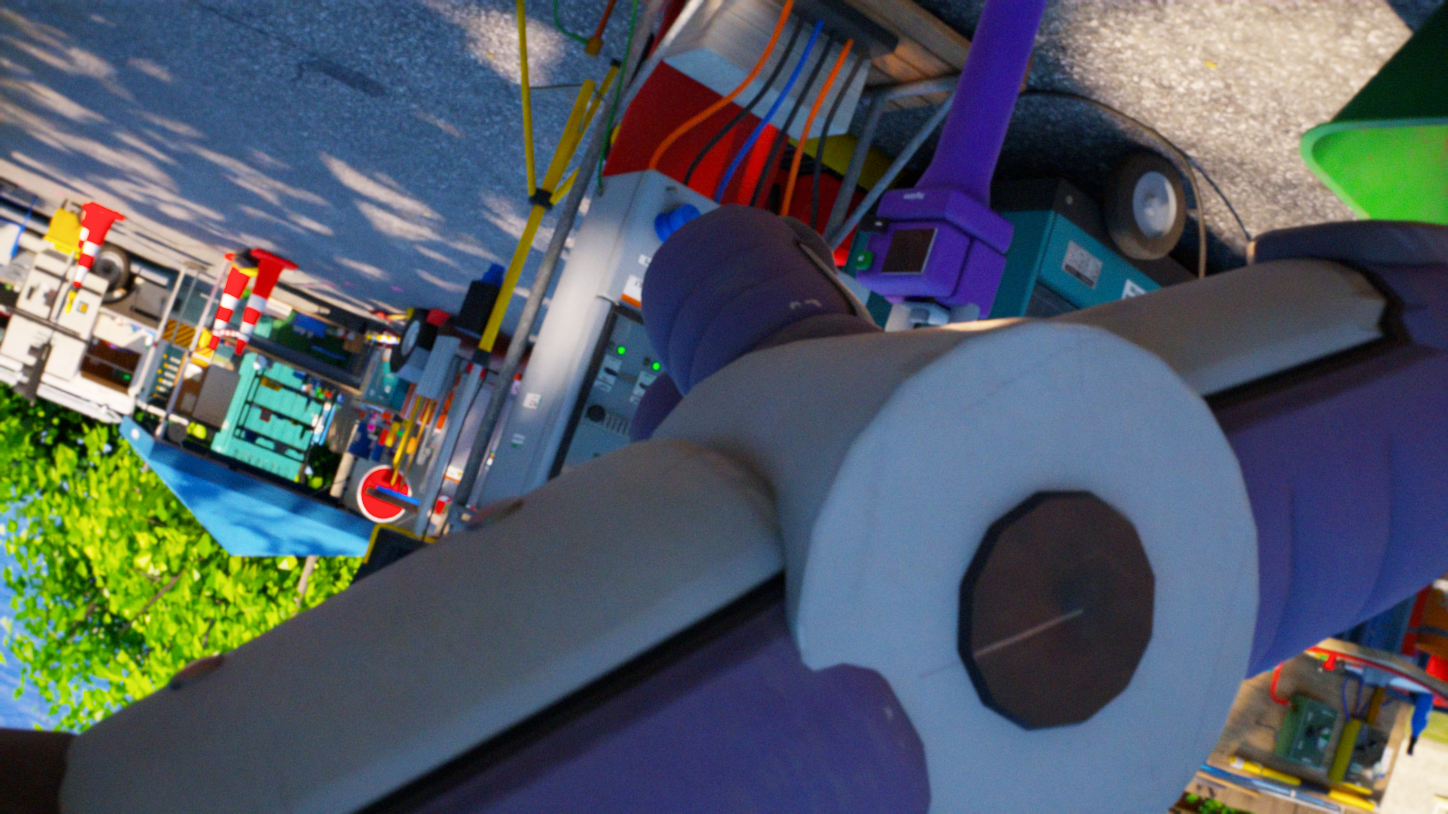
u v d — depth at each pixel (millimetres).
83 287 15899
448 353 10480
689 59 2756
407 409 11261
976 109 1136
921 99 3015
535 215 3375
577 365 2420
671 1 3006
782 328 95
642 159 3002
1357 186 1514
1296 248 58
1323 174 1488
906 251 1111
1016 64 1145
